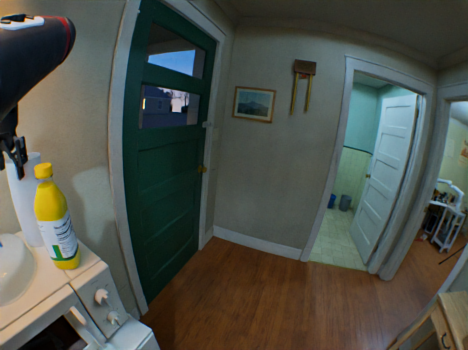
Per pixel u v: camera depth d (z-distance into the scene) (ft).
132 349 1.122
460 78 2.299
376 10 2.716
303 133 5.615
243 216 6.977
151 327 3.413
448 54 2.429
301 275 5.837
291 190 6.163
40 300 0.621
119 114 2.464
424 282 4.611
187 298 4.537
